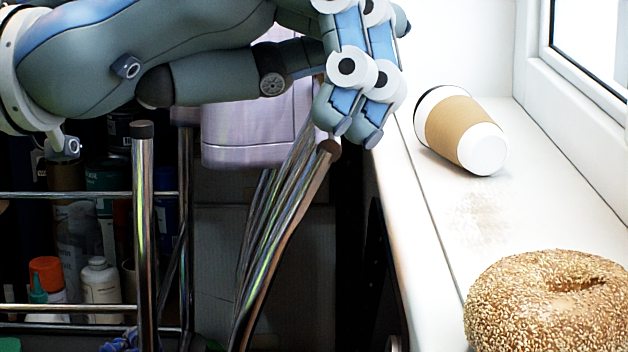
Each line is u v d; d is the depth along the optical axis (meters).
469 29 1.067
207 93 0.606
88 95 0.572
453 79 1.086
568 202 0.746
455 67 1.081
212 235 1.550
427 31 1.067
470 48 1.074
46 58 0.540
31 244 2.416
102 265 1.616
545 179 0.802
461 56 1.077
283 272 1.575
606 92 0.788
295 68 0.612
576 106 0.821
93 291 1.604
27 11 0.579
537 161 0.852
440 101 0.842
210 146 1.060
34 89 0.555
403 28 0.614
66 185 2.109
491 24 1.065
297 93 1.056
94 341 1.309
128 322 1.723
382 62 0.529
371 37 0.535
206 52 0.601
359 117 0.528
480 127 0.793
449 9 1.059
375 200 1.248
